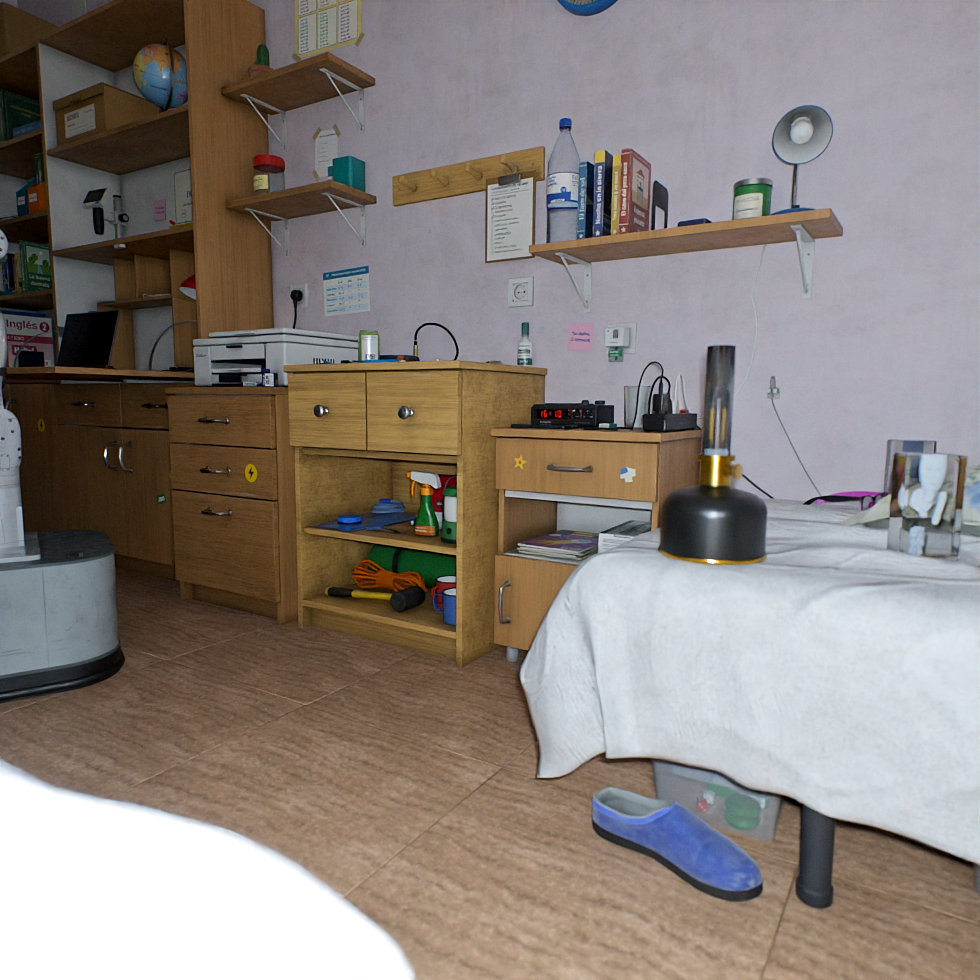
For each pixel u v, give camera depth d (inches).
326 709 61.79
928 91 60.89
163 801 47.57
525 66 80.17
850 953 35.01
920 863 41.91
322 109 96.41
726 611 36.46
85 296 116.00
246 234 99.40
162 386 98.82
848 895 39.11
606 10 74.74
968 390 61.40
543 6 78.37
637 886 39.61
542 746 43.38
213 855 8.81
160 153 108.31
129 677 68.58
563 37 77.50
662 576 38.93
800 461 68.40
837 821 45.98
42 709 61.46
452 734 57.35
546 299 81.57
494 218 82.27
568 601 41.68
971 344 60.98
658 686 37.93
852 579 36.35
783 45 66.34
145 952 7.17
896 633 32.56
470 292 86.86
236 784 49.71
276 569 83.47
